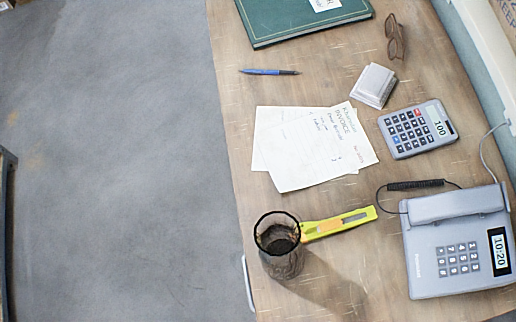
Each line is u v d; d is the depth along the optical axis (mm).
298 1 1014
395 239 795
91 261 1611
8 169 1809
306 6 1005
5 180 1688
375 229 806
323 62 965
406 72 936
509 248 693
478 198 715
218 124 1797
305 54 977
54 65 2025
